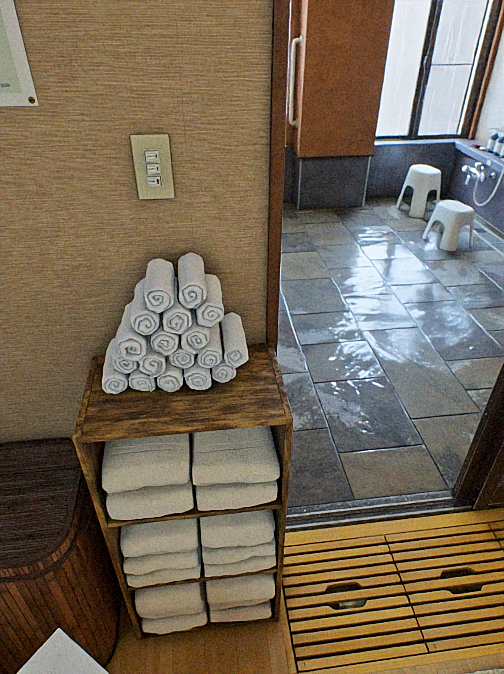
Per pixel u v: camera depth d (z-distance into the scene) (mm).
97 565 1273
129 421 947
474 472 1728
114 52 786
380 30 3602
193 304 915
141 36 777
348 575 1590
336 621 1472
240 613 1420
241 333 1037
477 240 3804
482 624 1465
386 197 4641
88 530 1210
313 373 2452
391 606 1516
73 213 932
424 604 1556
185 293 908
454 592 1586
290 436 983
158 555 1211
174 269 1030
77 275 1010
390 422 2167
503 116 4026
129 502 1042
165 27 774
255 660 1385
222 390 1022
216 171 919
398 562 1643
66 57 781
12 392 1169
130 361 965
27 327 1068
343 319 2866
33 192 899
